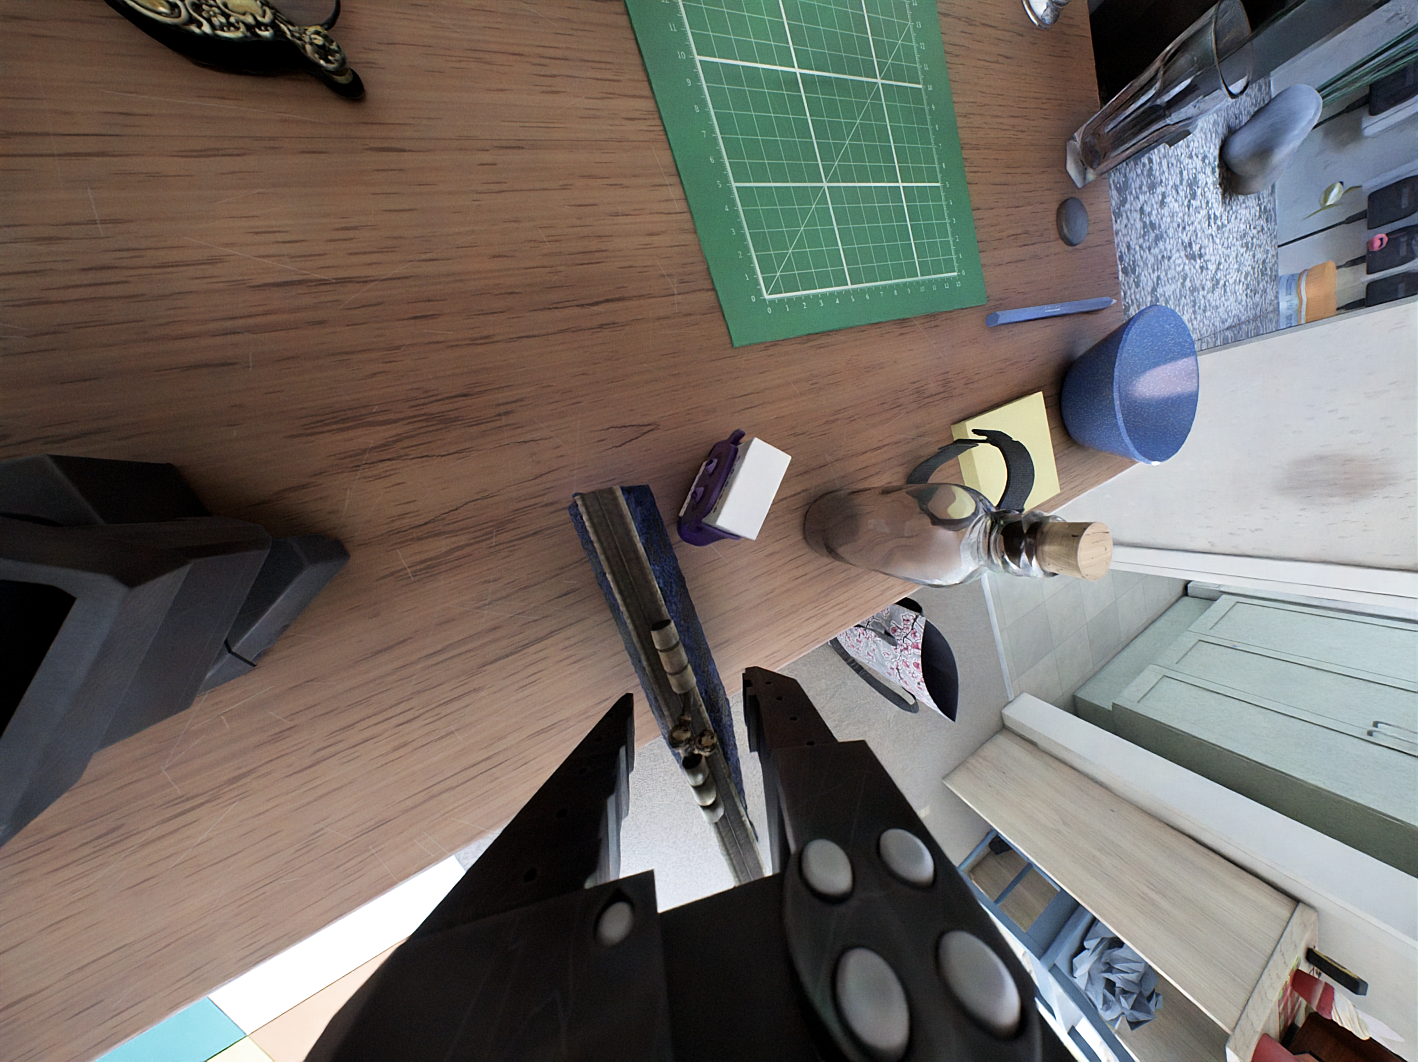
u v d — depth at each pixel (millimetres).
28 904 87
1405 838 992
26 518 76
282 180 95
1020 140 200
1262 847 911
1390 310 512
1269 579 706
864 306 165
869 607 182
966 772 1405
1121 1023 1070
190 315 91
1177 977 820
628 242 128
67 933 90
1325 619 1630
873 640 851
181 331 90
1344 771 1122
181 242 89
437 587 114
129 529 61
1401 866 1019
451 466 113
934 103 173
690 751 63
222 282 92
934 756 1383
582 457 127
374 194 102
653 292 132
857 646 930
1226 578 758
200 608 66
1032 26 197
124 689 56
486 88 110
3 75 78
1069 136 215
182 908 97
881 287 168
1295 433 622
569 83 118
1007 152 197
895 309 172
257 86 92
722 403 145
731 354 145
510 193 114
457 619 116
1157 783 1107
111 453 88
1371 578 604
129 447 88
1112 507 898
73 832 89
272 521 99
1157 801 1078
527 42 113
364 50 99
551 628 127
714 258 138
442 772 118
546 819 54
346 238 100
